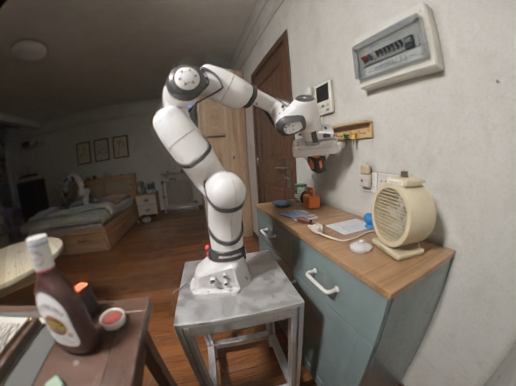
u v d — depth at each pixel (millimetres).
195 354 521
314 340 758
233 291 632
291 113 682
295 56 1192
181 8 1394
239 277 650
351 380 511
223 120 2471
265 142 1998
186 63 2640
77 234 2261
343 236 699
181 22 1623
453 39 347
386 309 397
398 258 486
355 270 480
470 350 395
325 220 891
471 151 408
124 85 2873
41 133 3062
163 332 1171
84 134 3560
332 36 826
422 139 558
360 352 475
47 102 2334
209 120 2411
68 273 1783
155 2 1212
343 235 708
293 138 1406
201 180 618
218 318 520
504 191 332
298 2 990
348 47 756
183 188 4589
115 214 2986
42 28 859
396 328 447
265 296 615
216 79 536
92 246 2378
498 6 183
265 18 1500
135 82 2884
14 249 691
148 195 4091
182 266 2114
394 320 427
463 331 434
